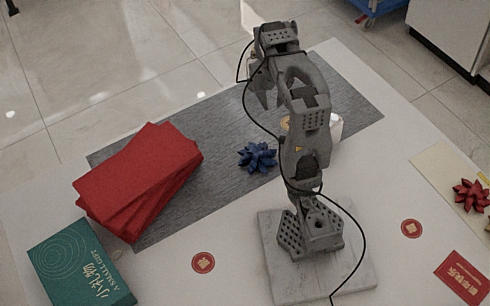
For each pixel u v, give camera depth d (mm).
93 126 2064
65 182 838
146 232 771
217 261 738
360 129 891
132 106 2129
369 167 838
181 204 802
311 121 587
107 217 710
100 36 2453
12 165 1945
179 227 775
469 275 702
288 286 694
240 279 718
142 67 2287
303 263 716
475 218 764
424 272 712
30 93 2211
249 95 953
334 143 857
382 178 823
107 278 676
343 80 972
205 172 841
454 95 2116
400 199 795
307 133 619
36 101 2175
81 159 869
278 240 725
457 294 685
